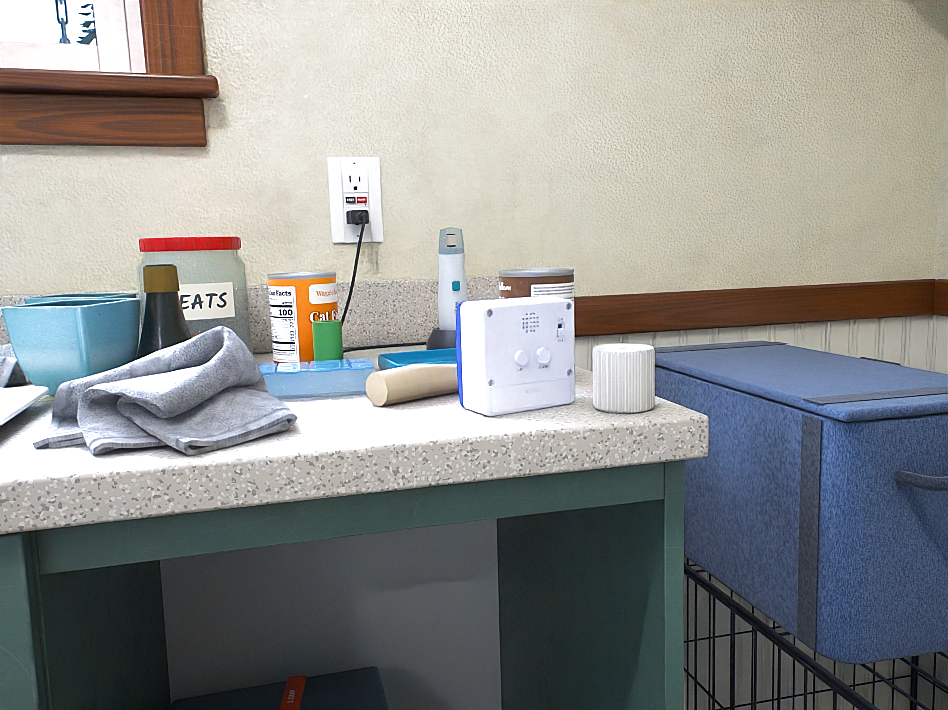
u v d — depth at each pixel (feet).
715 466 2.848
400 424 2.027
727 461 2.770
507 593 3.734
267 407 1.983
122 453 1.823
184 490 1.727
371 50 3.471
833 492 2.277
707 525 2.929
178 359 2.065
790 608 2.485
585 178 3.795
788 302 4.119
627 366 2.051
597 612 2.663
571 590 2.892
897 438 2.244
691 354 3.298
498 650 3.930
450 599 3.830
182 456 1.779
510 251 3.748
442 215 3.643
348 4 3.423
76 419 2.053
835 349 4.274
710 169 3.953
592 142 3.780
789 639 4.443
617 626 2.510
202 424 1.882
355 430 1.976
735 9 3.875
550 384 2.165
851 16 4.037
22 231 3.224
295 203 3.473
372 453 1.822
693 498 3.014
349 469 1.813
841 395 2.380
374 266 3.595
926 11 4.140
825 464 2.287
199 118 3.291
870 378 2.654
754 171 4.015
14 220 3.212
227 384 1.988
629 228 3.885
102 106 3.197
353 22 3.438
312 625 3.673
